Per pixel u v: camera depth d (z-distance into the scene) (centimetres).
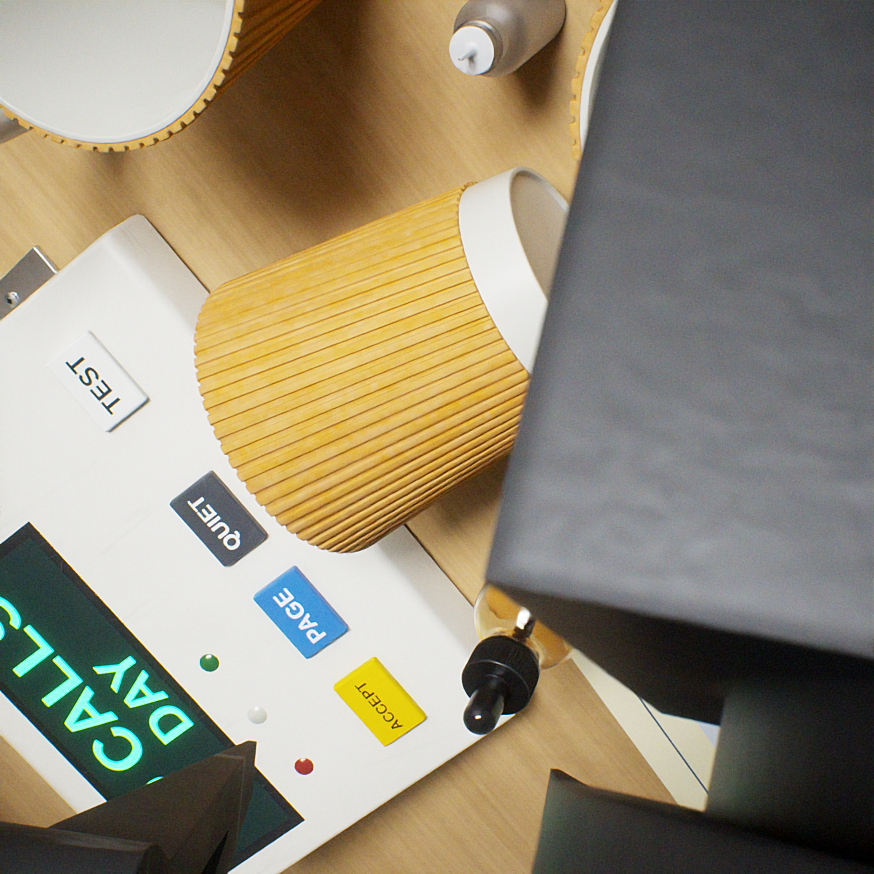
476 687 38.5
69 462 47.0
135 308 45.1
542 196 38.2
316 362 36.1
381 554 47.8
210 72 29.7
